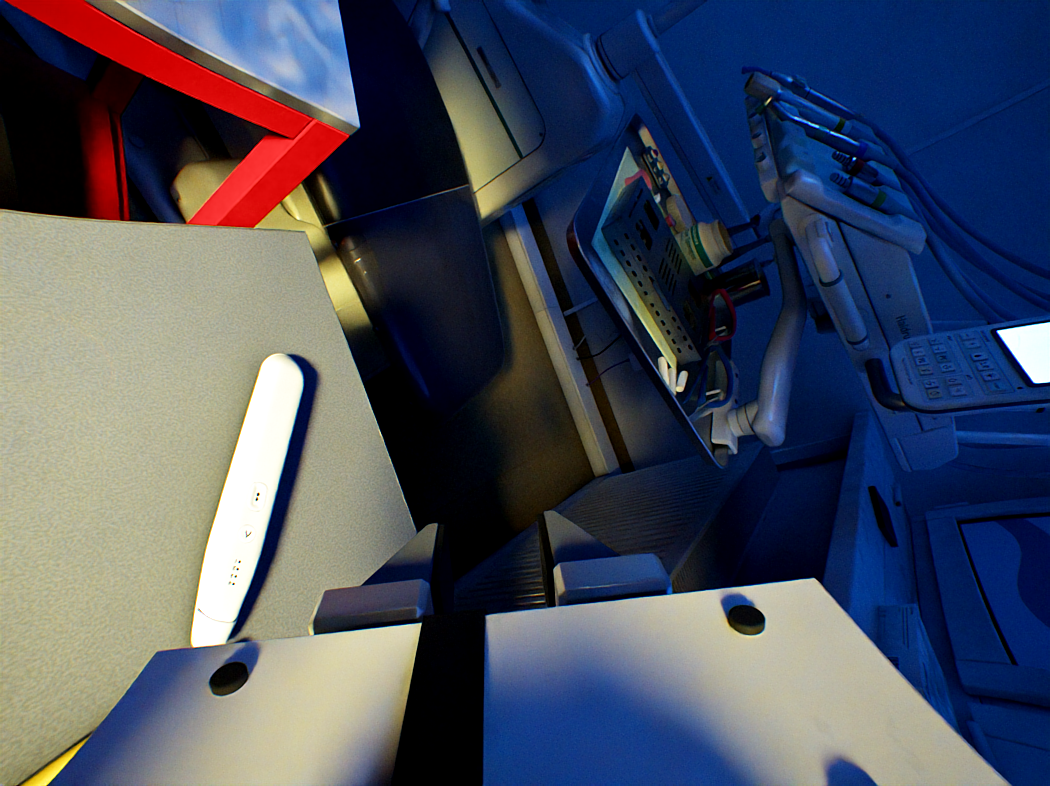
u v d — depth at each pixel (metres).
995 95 1.476
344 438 0.421
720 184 1.449
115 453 0.303
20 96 0.818
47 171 0.804
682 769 0.074
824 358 1.788
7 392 0.276
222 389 0.360
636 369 2.100
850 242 0.627
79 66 1.071
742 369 1.928
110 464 0.299
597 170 2.070
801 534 1.340
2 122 0.700
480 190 1.472
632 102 1.423
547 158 1.362
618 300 0.619
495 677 0.092
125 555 0.292
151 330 0.336
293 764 0.080
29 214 0.307
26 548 0.265
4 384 0.276
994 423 1.586
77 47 1.082
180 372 0.343
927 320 0.677
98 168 0.856
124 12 0.384
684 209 0.907
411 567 0.134
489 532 1.616
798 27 1.657
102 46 0.405
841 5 1.597
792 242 0.819
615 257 0.652
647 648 0.095
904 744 0.076
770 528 1.451
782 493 1.688
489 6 1.265
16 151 0.788
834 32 1.614
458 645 0.097
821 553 1.203
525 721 0.084
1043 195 1.463
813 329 1.789
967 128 1.506
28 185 0.782
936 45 1.514
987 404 0.561
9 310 0.287
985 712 0.929
